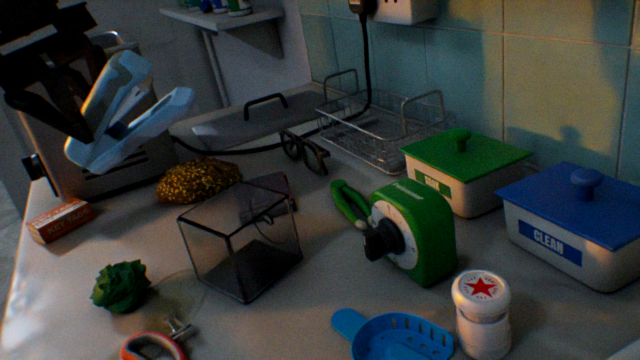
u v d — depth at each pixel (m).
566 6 0.459
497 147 0.512
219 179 0.640
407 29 0.700
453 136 0.508
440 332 0.351
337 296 0.424
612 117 0.456
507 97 0.567
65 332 0.449
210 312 0.437
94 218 0.651
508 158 0.486
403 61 0.736
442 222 0.392
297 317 0.410
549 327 0.356
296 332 0.395
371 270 0.448
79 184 0.674
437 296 0.403
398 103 0.790
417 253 0.393
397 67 0.757
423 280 0.405
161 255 0.539
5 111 1.791
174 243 0.557
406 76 0.742
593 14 0.437
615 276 0.362
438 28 0.639
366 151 0.694
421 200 0.395
